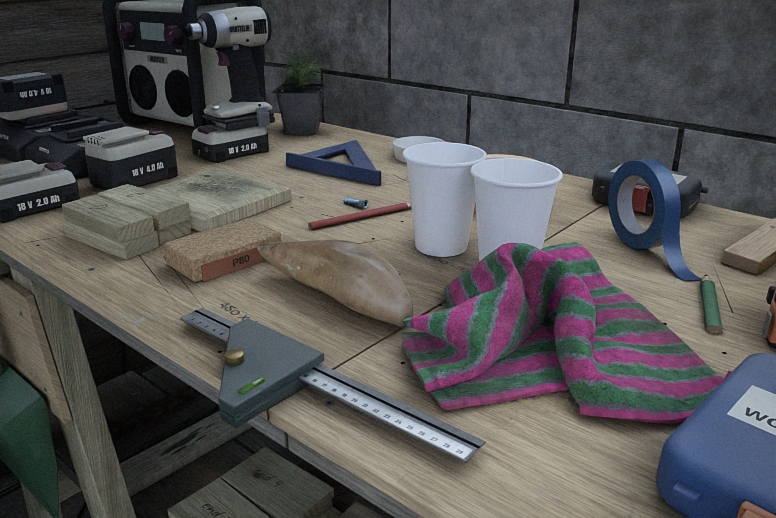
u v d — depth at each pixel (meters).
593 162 1.293
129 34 1.205
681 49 1.123
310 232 0.808
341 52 1.628
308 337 0.586
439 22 1.420
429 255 0.745
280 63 1.783
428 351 0.542
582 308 0.527
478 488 0.419
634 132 1.222
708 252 0.756
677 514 0.397
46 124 1.124
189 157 1.111
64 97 1.137
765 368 0.466
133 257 0.740
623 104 1.220
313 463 0.505
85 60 1.502
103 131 1.053
